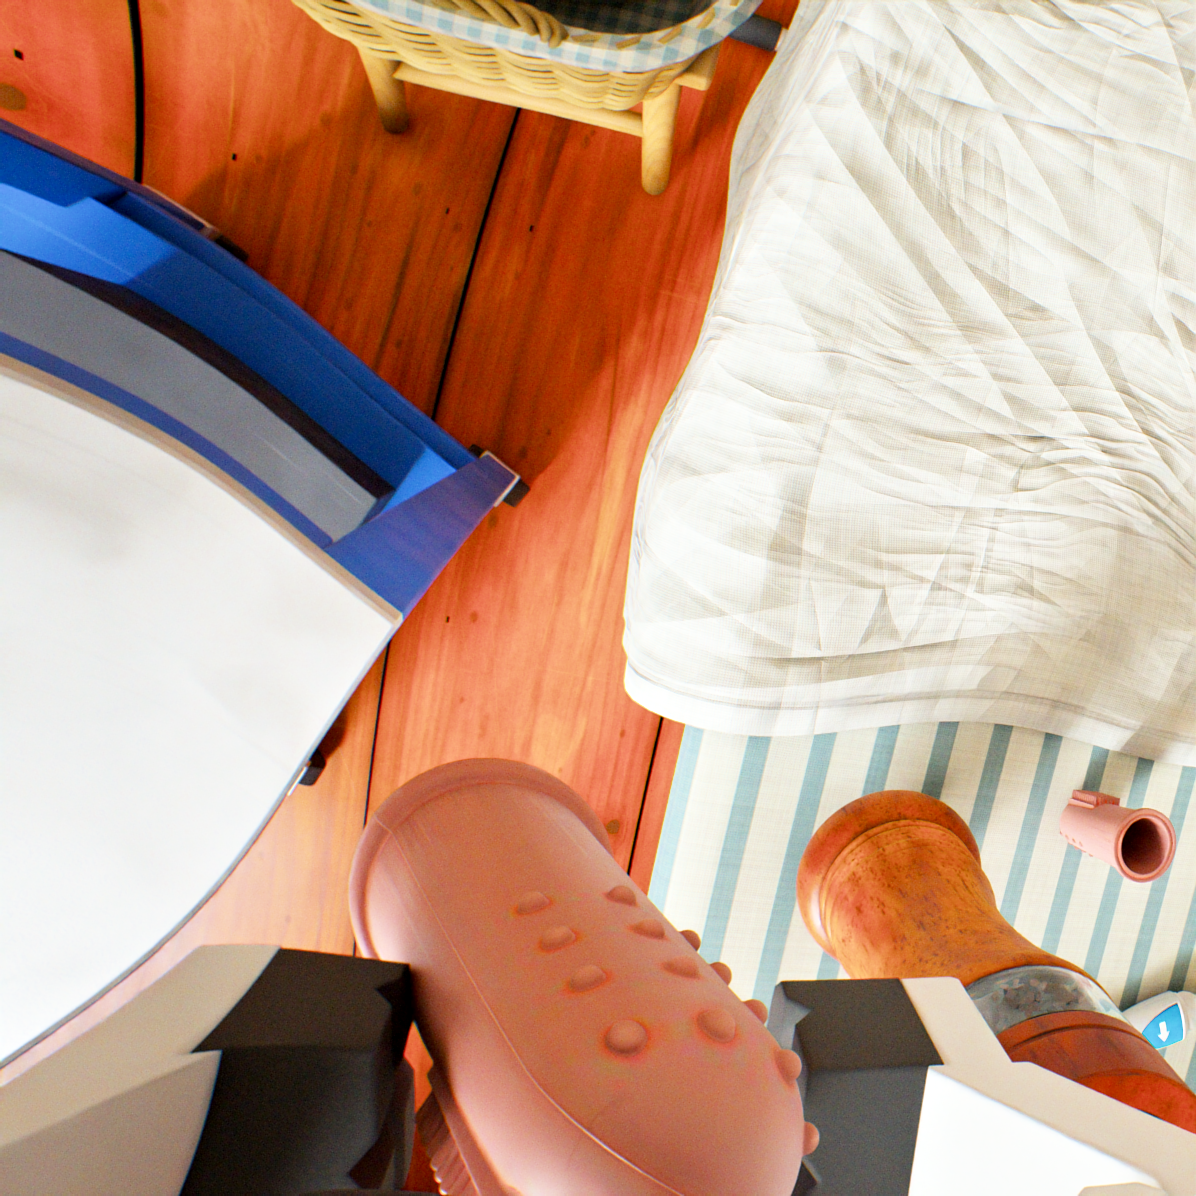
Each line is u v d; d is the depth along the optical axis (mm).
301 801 1030
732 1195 58
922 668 401
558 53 496
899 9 357
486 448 1067
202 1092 57
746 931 394
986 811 428
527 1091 57
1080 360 410
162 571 276
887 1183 76
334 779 1044
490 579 1089
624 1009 61
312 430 770
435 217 1003
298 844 1034
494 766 100
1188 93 411
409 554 397
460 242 1019
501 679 1109
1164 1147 68
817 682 380
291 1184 60
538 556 1107
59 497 266
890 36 358
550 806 98
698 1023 61
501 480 874
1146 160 408
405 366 1017
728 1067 60
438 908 77
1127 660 439
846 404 371
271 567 289
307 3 545
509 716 1119
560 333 1080
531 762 1136
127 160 893
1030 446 407
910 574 394
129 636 275
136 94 892
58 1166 53
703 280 1131
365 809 1064
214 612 283
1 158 679
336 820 1050
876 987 87
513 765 101
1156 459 431
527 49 490
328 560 303
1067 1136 69
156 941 290
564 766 1151
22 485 264
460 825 89
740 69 1108
